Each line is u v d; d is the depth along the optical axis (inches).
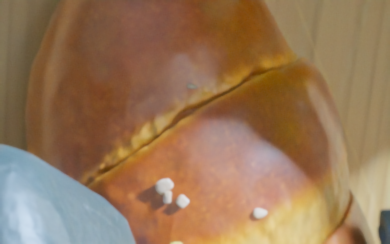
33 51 9.54
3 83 9.55
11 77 9.55
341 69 10.07
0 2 9.41
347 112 10.15
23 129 9.66
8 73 9.54
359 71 10.10
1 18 9.44
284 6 9.86
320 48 9.99
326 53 10.01
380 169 10.32
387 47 10.10
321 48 9.99
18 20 9.47
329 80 10.07
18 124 9.64
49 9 9.50
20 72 9.56
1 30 9.46
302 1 9.88
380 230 8.63
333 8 9.94
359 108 10.17
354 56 10.06
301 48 9.96
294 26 9.91
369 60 10.10
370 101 10.17
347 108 10.15
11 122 9.63
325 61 10.02
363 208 10.36
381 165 10.31
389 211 8.65
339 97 10.11
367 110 10.19
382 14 10.03
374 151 10.27
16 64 9.54
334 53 10.02
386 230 8.49
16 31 9.48
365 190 10.33
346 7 9.96
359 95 10.14
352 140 10.22
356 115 10.18
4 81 9.55
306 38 9.95
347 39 10.02
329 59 10.03
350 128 10.19
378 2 10.01
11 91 9.58
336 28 9.98
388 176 10.35
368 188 10.34
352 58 10.06
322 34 9.97
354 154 10.25
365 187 10.33
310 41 9.96
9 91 9.57
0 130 9.62
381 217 8.70
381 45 10.09
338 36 10.00
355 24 10.01
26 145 9.69
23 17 9.47
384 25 10.06
